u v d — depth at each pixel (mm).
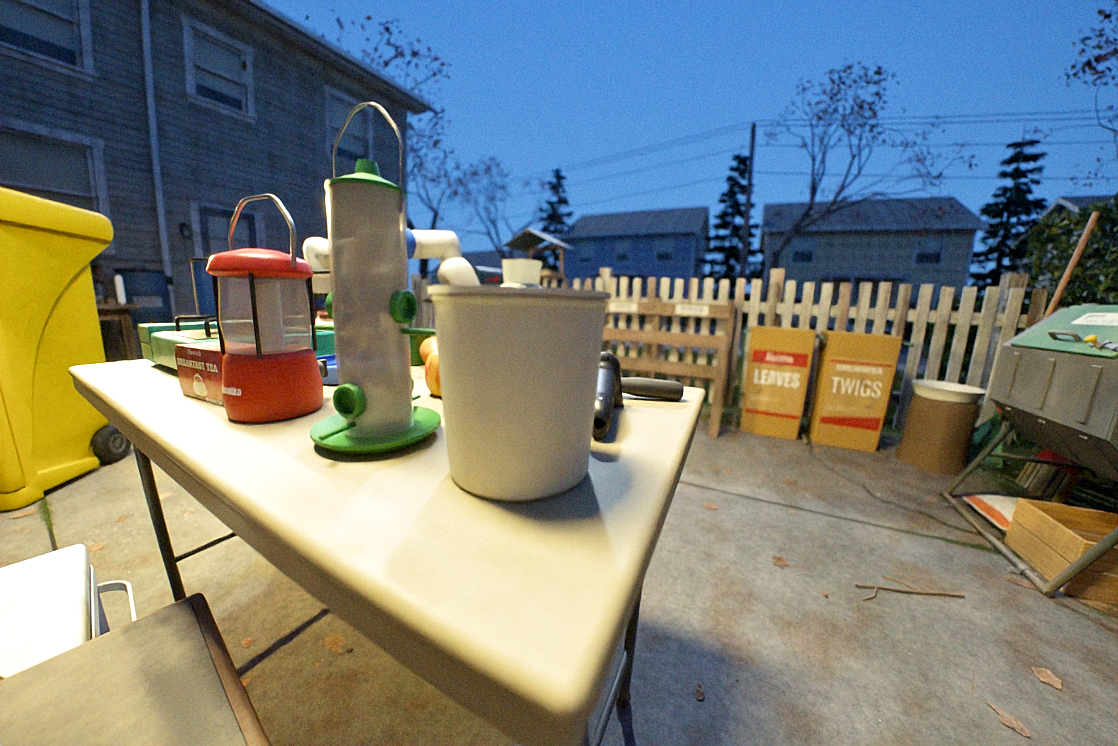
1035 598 950
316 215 6860
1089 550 902
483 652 142
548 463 254
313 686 707
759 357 2346
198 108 4982
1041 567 1048
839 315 2485
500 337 226
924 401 1884
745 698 721
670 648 848
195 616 398
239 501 241
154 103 4480
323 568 190
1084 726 610
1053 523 1032
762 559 1177
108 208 4291
